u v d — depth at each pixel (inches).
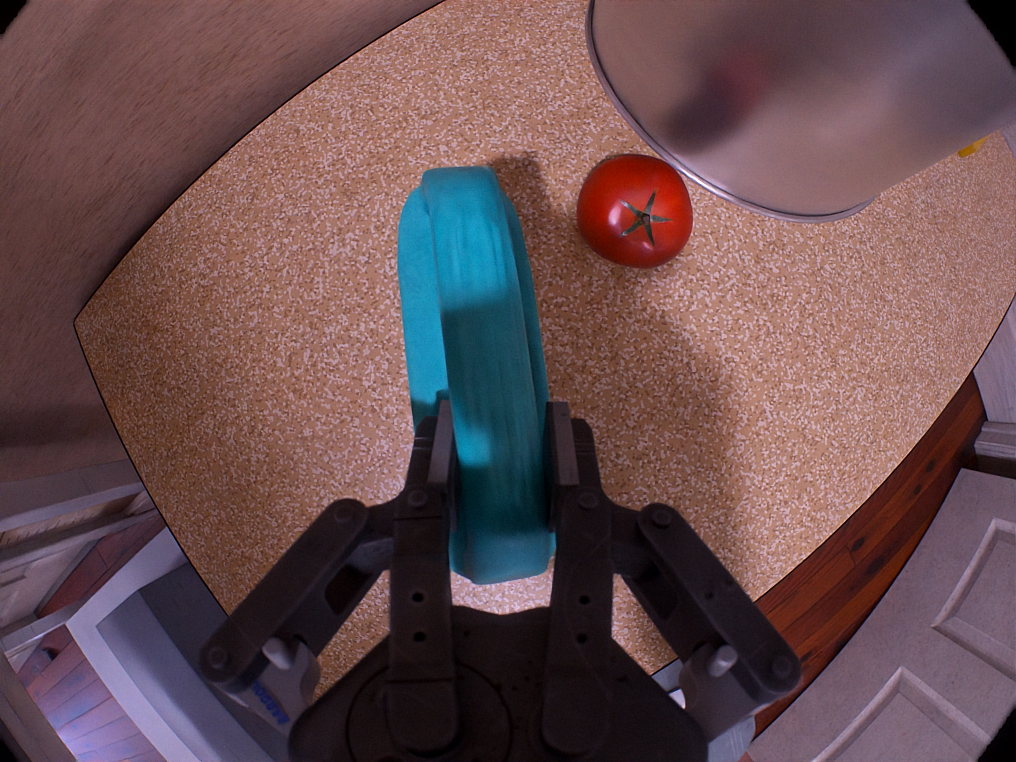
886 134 5.84
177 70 8.56
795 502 10.87
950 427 37.22
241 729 23.59
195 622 26.78
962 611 25.75
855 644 36.38
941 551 33.17
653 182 8.71
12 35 2.98
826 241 10.74
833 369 10.78
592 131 11.02
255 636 3.43
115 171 9.76
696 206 10.92
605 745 2.85
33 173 7.22
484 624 3.72
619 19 8.46
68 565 42.57
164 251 11.64
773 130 7.53
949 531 33.60
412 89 11.23
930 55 3.42
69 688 43.48
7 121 5.17
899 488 37.75
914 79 4.14
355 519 4.51
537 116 11.09
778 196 9.83
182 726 23.90
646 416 11.06
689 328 10.98
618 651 3.51
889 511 37.80
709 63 7.06
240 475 11.57
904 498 37.67
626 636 11.13
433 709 2.83
